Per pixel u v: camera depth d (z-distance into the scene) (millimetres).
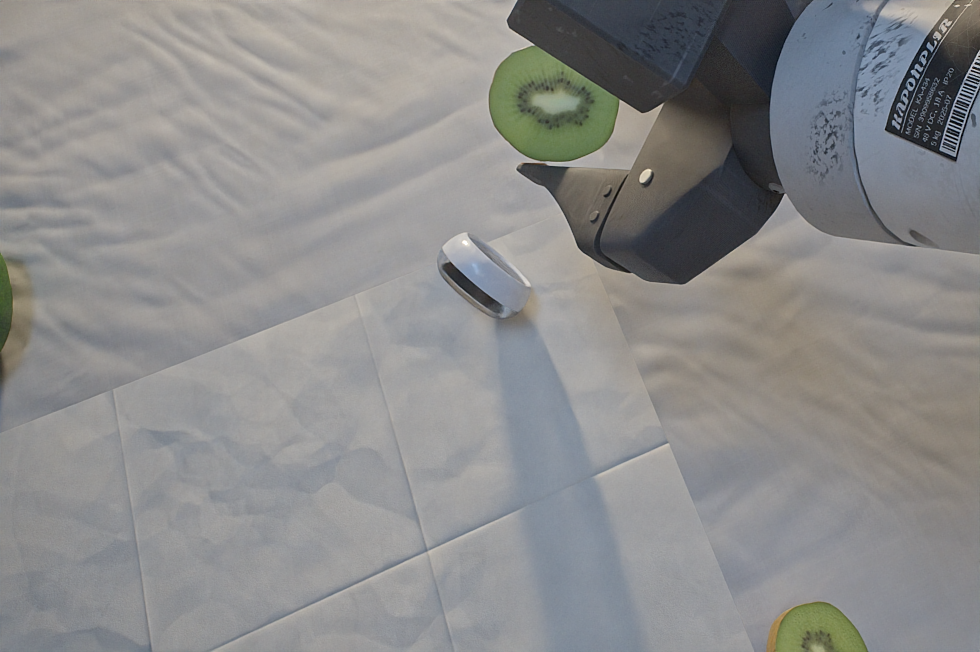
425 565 467
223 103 587
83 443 504
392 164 562
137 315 532
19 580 478
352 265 537
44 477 498
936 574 452
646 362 502
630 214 273
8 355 527
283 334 522
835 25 209
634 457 482
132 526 485
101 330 530
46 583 477
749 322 508
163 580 473
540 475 481
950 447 475
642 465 480
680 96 285
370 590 464
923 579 451
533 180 374
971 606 446
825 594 451
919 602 447
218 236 549
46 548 483
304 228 548
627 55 197
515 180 553
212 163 570
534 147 361
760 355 500
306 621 461
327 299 529
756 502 469
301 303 529
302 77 592
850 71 200
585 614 453
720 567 458
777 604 450
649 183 273
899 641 441
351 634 457
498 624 454
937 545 457
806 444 480
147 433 504
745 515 467
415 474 486
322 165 565
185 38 608
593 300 519
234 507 485
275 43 603
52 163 575
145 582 473
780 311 510
